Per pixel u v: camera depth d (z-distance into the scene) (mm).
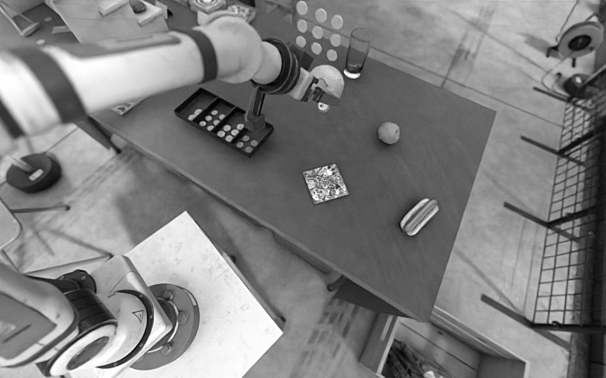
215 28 239
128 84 189
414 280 624
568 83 2050
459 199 733
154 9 929
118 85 184
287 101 868
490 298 1316
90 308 345
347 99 887
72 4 719
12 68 144
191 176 734
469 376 1156
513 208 1559
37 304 250
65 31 965
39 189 1429
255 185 718
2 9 883
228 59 248
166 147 759
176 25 1021
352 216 691
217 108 792
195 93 793
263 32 1030
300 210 691
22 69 147
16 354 251
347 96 894
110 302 411
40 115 156
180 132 786
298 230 666
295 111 850
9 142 155
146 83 199
